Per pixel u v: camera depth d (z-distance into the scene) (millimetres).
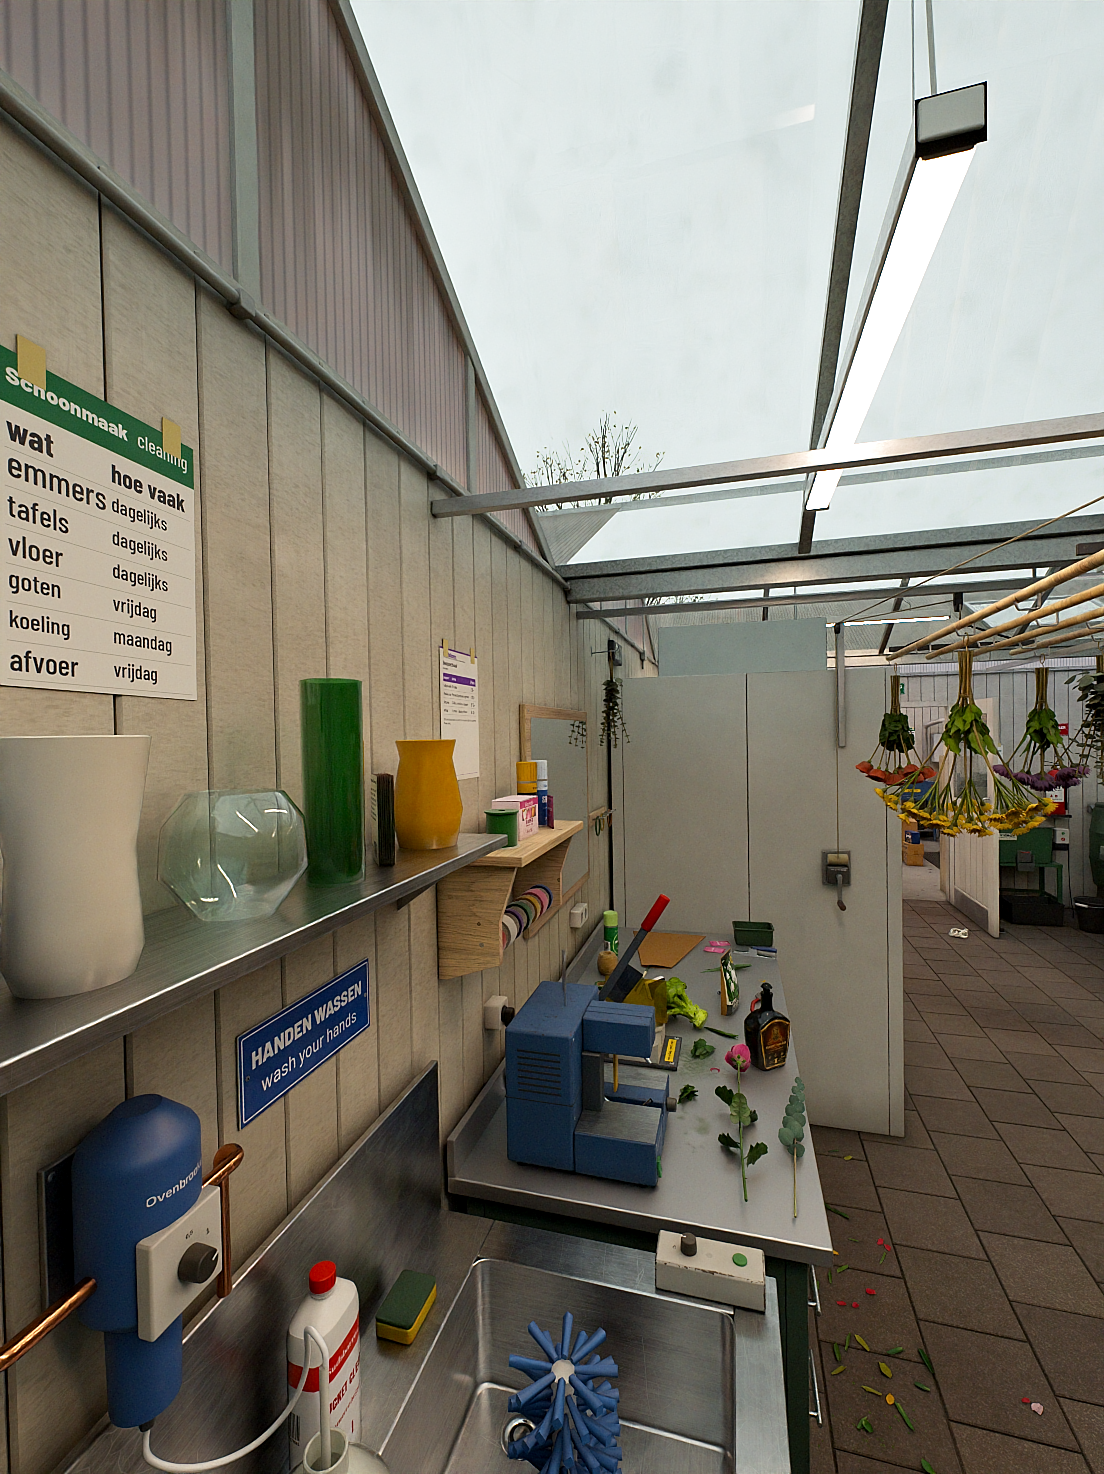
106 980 484
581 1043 1401
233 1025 804
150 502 696
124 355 670
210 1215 616
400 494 1228
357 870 894
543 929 2096
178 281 737
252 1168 832
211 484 781
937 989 4444
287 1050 893
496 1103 1565
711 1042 1896
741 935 2746
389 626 1181
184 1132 602
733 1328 1009
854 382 1170
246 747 831
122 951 491
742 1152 1338
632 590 2362
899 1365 1824
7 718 558
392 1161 1099
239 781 819
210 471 780
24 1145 567
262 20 941
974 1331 1928
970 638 1909
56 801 457
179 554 732
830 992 2910
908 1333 1920
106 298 654
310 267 1041
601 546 3252
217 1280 738
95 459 636
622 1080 1512
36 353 583
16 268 570
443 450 1515
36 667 580
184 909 703
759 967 2492
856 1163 2676
